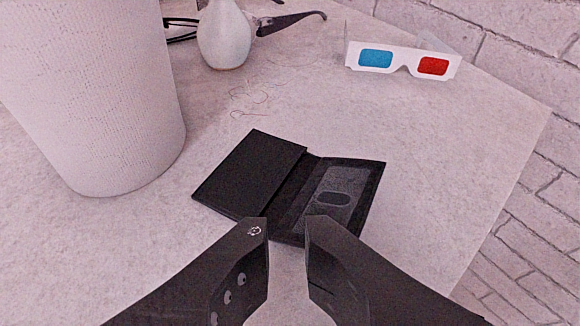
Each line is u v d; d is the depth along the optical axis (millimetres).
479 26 374
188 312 60
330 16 442
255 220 110
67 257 149
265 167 202
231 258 84
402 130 247
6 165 195
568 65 307
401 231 177
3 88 114
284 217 176
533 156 389
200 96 267
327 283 89
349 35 389
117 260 152
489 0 345
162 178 197
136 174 180
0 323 122
